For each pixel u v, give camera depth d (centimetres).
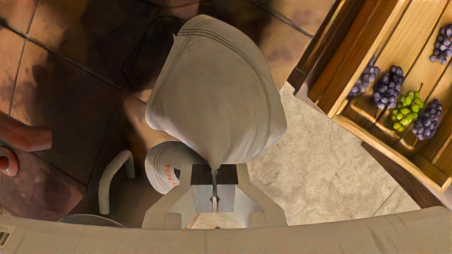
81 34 31.4
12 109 35.4
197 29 20.9
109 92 34.0
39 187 40.2
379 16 39.9
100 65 32.8
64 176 39.1
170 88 18.8
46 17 30.5
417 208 113.5
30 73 33.3
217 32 20.3
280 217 9.5
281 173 107.5
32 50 32.1
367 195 110.8
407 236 7.5
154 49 32.0
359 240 7.5
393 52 51.4
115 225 41.4
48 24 30.8
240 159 15.8
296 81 64.3
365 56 39.2
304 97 56.9
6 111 35.5
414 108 51.2
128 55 32.3
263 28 30.8
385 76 51.0
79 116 35.4
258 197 10.5
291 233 7.9
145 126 35.7
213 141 12.9
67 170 38.6
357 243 7.4
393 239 7.4
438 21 48.4
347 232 7.8
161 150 19.0
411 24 49.0
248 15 30.4
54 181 39.6
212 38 19.7
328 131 100.7
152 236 7.7
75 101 34.6
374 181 108.2
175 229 8.1
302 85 56.0
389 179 107.7
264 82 19.2
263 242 7.6
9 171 38.3
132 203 29.9
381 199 111.5
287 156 104.8
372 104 55.7
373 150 92.3
